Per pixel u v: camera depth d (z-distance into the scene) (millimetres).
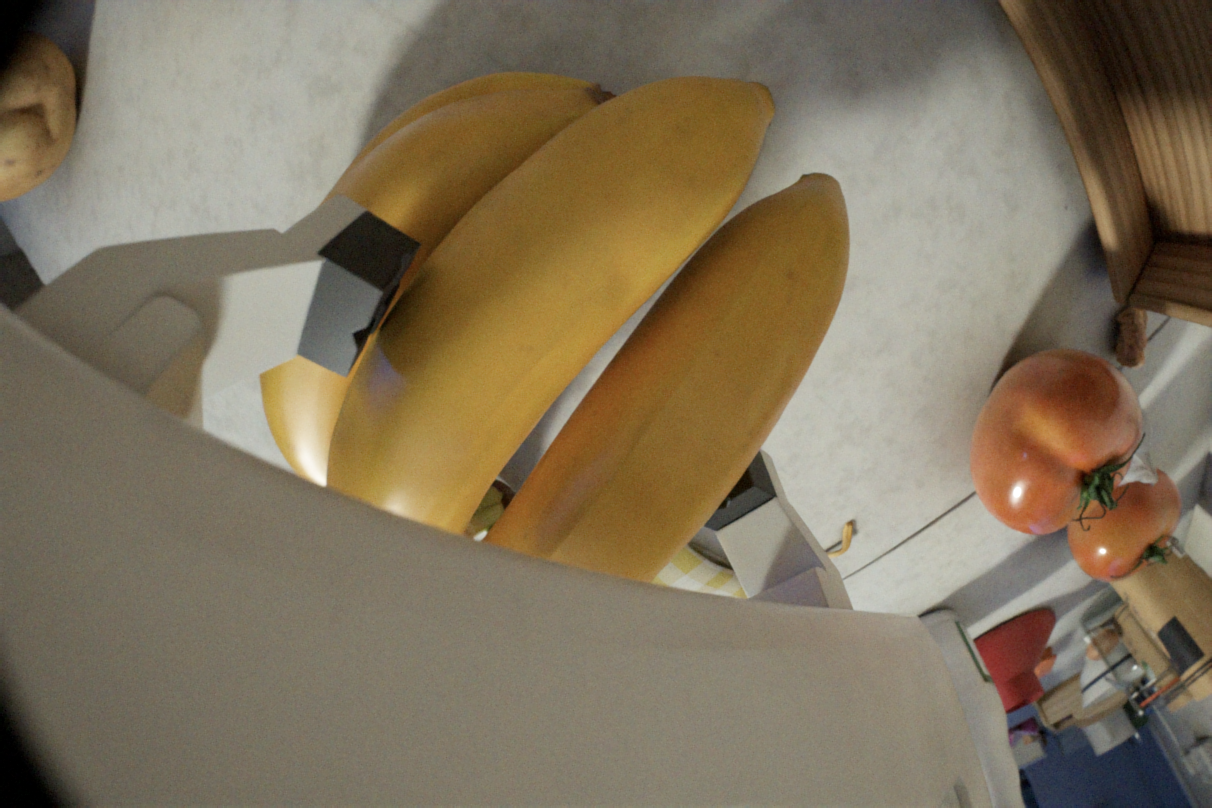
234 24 75
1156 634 169
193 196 105
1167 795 613
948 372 151
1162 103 69
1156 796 652
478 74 99
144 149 89
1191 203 81
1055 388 110
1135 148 90
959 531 201
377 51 91
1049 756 1190
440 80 99
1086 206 113
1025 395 120
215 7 69
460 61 96
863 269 131
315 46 86
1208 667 115
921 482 180
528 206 52
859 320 140
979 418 146
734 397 70
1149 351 144
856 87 102
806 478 176
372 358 57
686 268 82
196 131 92
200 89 84
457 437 58
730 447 71
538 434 163
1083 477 110
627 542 69
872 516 190
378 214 60
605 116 55
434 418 55
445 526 70
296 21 80
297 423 77
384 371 55
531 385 60
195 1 65
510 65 99
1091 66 77
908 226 123
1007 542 211
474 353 53
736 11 92
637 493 68
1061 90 80
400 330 55
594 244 54
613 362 79
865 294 136
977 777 54
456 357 53
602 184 52
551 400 69
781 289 72
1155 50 58
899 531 198
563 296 55
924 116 105
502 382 57
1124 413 96
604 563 70
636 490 67
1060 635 319
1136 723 496
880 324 141
